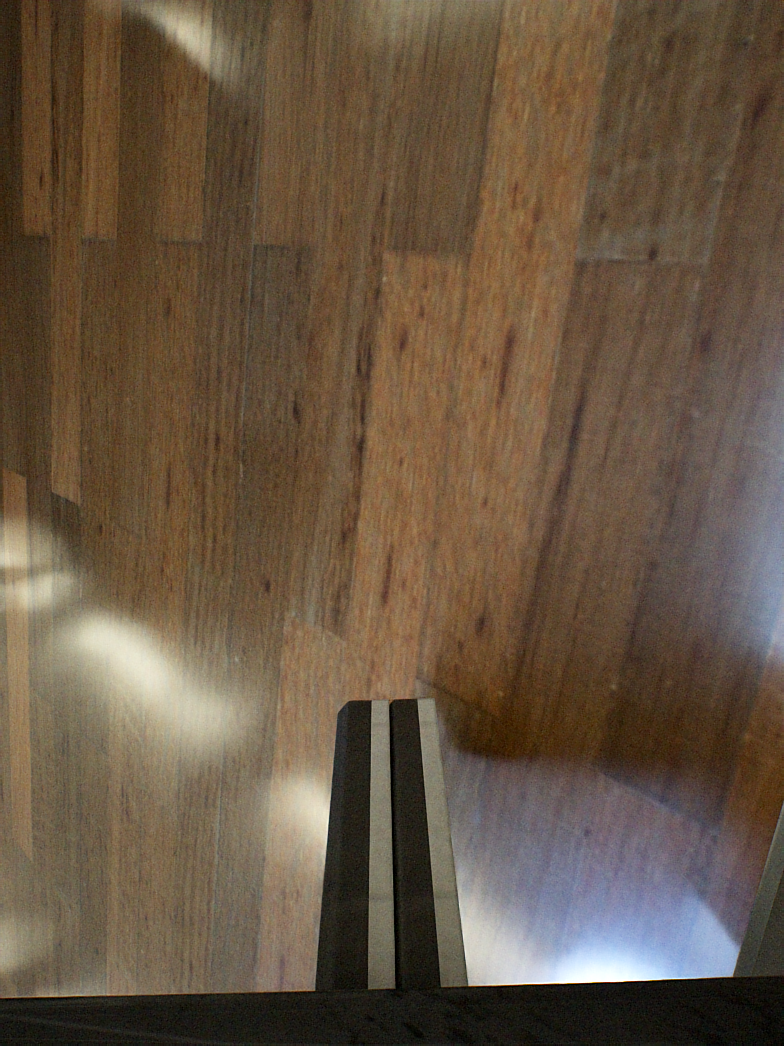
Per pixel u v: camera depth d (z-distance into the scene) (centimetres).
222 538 18.7
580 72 11.1
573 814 12.8
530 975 13.9
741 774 10.8
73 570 24.5
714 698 10.9
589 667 12.3
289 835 18.4
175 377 19.2
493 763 13.8
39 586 26.5
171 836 22.3
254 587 18.1
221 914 21.0
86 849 26.6
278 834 18.7
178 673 20.9
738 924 11.1
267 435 17.1
